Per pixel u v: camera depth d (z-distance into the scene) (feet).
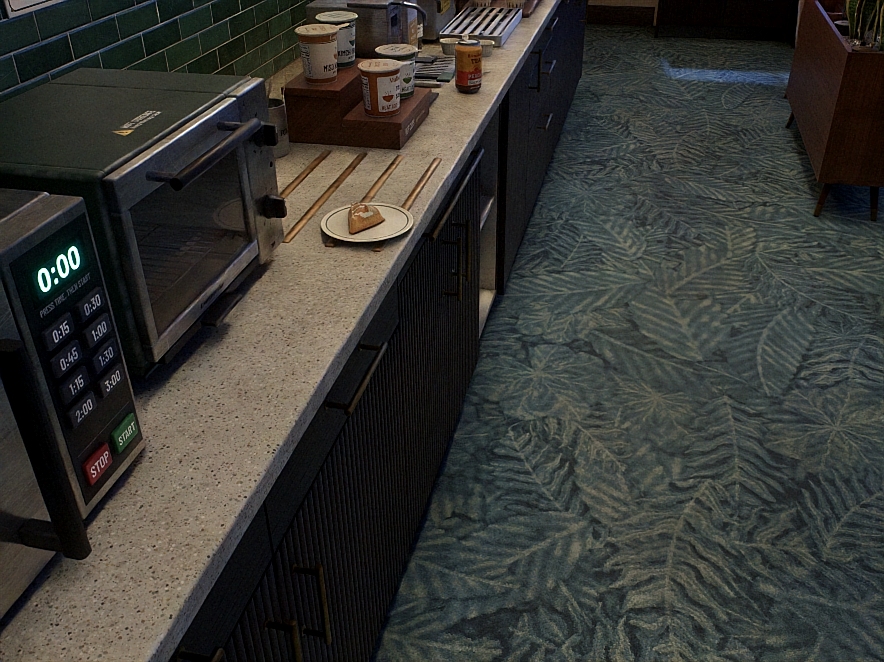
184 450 3.155
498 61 7.833
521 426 8.031
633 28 21.979
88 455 2.743
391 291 4.983
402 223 4.738
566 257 10.994
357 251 4.541
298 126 5.951
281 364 3.632
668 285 10.321
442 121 6.378
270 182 4.190
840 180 11.468
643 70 18.549
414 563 6.601
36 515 2.527
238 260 3.942
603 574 6.480
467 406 8.309
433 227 5.882
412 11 7.548
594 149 14.387
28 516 2.492
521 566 6.559
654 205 12.363
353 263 4.423
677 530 6.858
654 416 8.131
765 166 13.608
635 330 9.455
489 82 7.249
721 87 17.370
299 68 7.727
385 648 5.940
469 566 6.567
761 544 6.716
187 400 3.421
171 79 3.966
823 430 7.914
